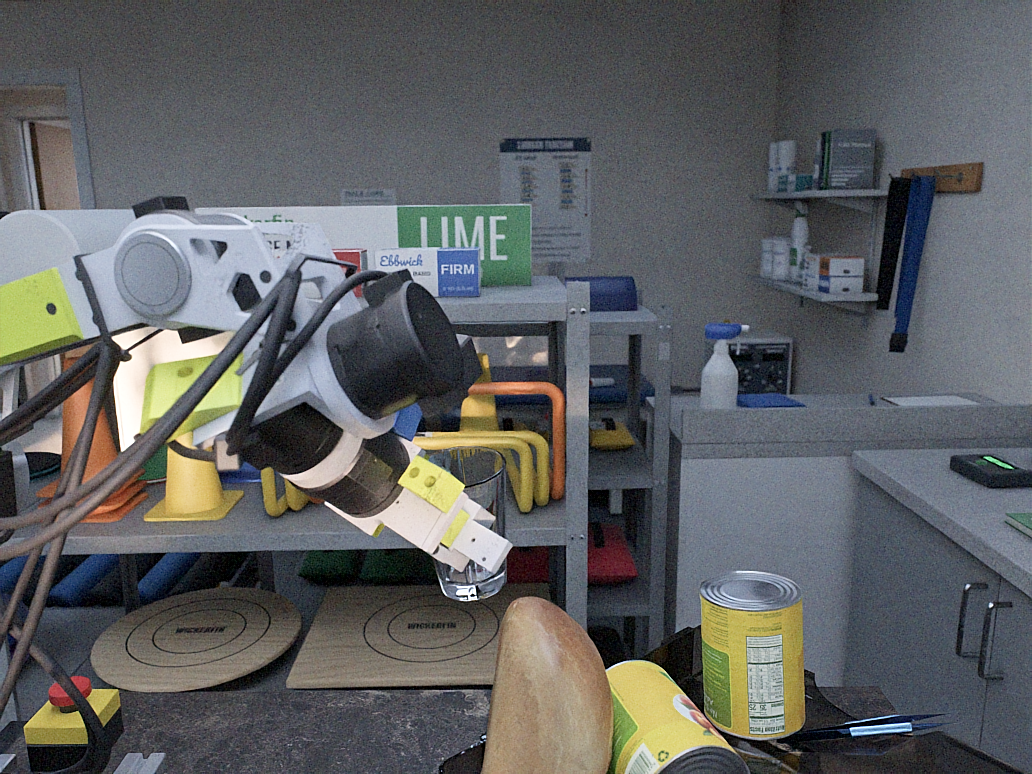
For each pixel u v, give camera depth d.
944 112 2.553
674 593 2.032
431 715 0.948
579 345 1.304
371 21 3.981
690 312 4.319
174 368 0.435
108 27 3.965
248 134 4.084
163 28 3.971
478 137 4.108
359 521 0.514
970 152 2.416
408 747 0.892
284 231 0.468
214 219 0.441
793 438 1.922
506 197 4.171
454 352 0.444
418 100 4.064
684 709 0.531
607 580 2.088
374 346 0.408
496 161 4.134
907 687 1.663
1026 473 1.597
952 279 2.523
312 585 2.137
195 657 1.568
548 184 4.161
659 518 1.963
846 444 1.927
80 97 4.019
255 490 1.576
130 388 4.352
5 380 0.526
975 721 1.424
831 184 2.946
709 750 0.493
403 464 0.511
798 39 3.775
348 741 0.903
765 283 3.586
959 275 2.484
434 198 4.168
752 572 0.663
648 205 4.196
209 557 2.244
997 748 1.361
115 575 2.139
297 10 3.964
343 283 0.417
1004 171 2.256
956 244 2.498
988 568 1.378
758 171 4.169
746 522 1.967
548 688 0.484
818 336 3.592
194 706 0.970
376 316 0.413
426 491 0.476
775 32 4.026
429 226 1.527
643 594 2.066
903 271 2.658
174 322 0.415
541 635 0.499
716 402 2.027
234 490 1.563
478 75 4.044
